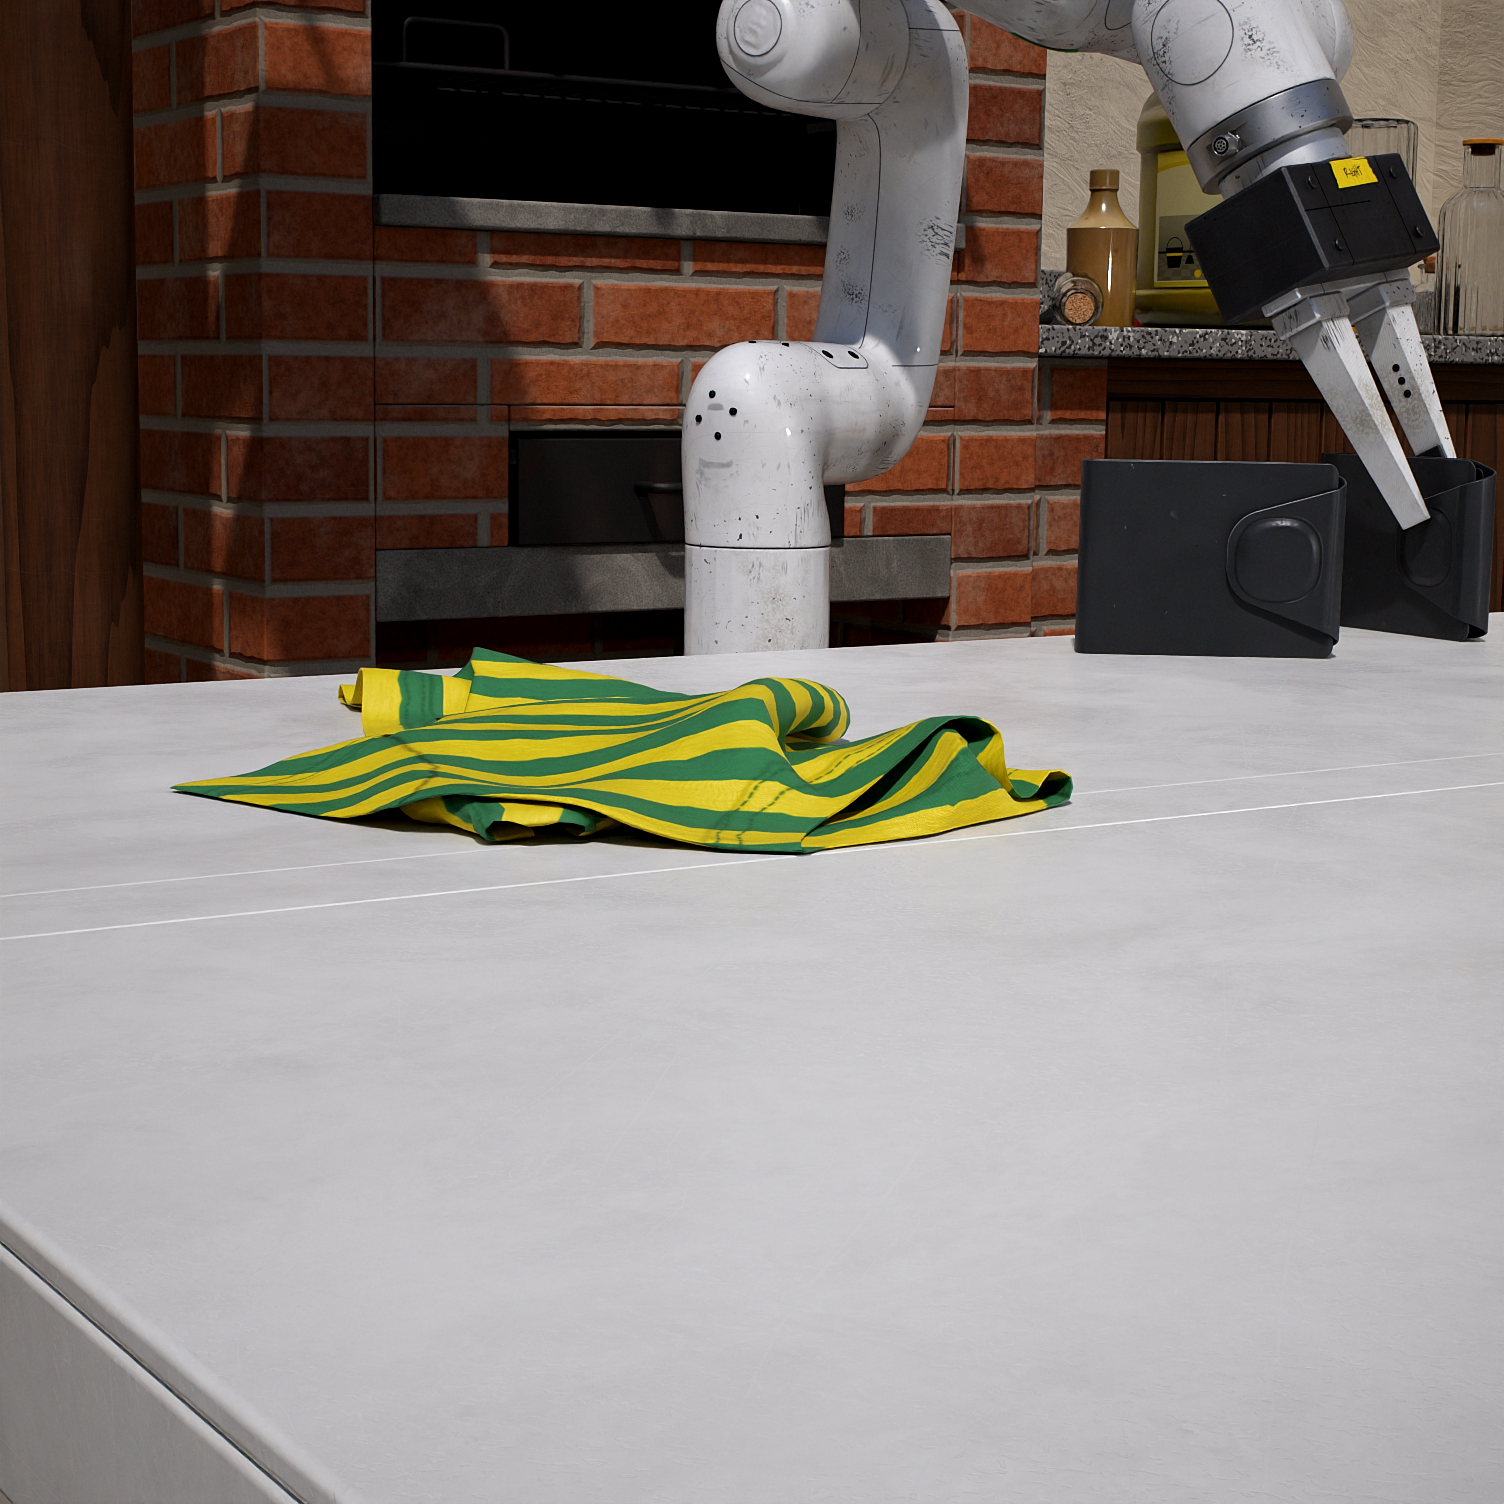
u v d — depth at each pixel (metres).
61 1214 0.381
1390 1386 0.322
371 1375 0.321
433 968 0.540
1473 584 1.242
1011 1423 0.309
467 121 2.770
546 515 2.309
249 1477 0.310
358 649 2.235
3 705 0.947
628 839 0.692
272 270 2.151
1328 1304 0.350
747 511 1.430
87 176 1.984
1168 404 2.751
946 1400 0.316
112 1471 0.350
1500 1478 0.295
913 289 1.511
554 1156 0.412
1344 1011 0.514
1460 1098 0.452
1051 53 3.274
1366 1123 0.436
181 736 0.874
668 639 2.987
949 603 2.569
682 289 2.361
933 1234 0.377
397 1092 0.447
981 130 2.515
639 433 2.785
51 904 0.599
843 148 1.520
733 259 2.385
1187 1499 0.289
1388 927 0.593
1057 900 0.619
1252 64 1.247
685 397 2.377
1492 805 0.767
